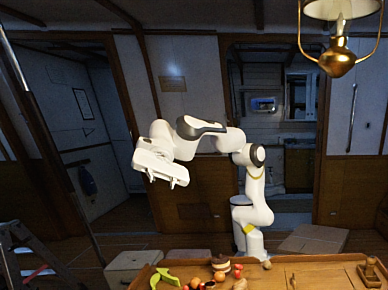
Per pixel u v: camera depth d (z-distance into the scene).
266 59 4.065
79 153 3.775
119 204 4.735
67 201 3.256
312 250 2.903
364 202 3.504
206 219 3.496
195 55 2.583
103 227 3.790
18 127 2.813
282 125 4.997
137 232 3.621
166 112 2.823
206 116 2.865
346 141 3.087
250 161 1.379
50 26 2.402
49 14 2.192
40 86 3.164
